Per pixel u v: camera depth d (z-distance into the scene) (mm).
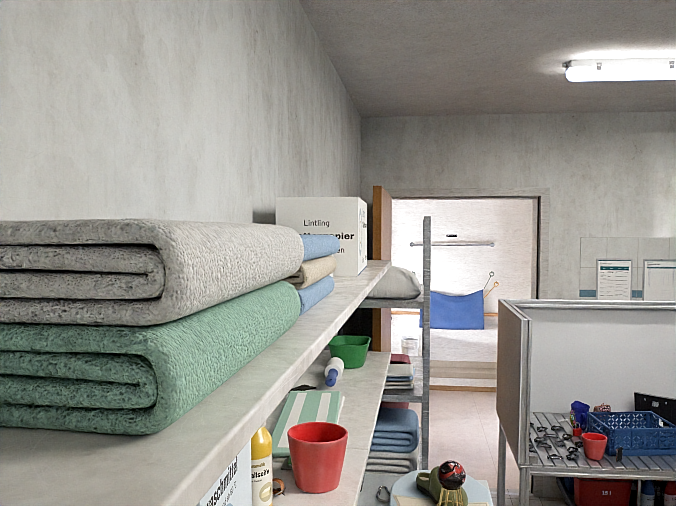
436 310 6410
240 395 383
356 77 2909
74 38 671
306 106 2067
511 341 2735
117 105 773
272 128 1594
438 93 3248
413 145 3911
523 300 3154
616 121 3710
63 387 303
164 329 313
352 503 932
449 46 2405
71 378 315
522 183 3816
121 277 303
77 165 683
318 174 2322
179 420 331
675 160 3666
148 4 856
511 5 1950
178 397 297
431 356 6543
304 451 953
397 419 2311
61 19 645
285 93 1744
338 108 2875
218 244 352
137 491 240
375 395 1550
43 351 308
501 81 2971
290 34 1803
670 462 2478
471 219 6411
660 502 3454
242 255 393
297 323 679
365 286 1121
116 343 295
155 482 249
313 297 780
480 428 5268
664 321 3087
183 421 330
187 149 1011
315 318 717
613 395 3143
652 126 3678
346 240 1359
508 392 2805
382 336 3051
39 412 309
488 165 3844
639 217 3715
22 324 320
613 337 3130
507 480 4154
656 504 3430
